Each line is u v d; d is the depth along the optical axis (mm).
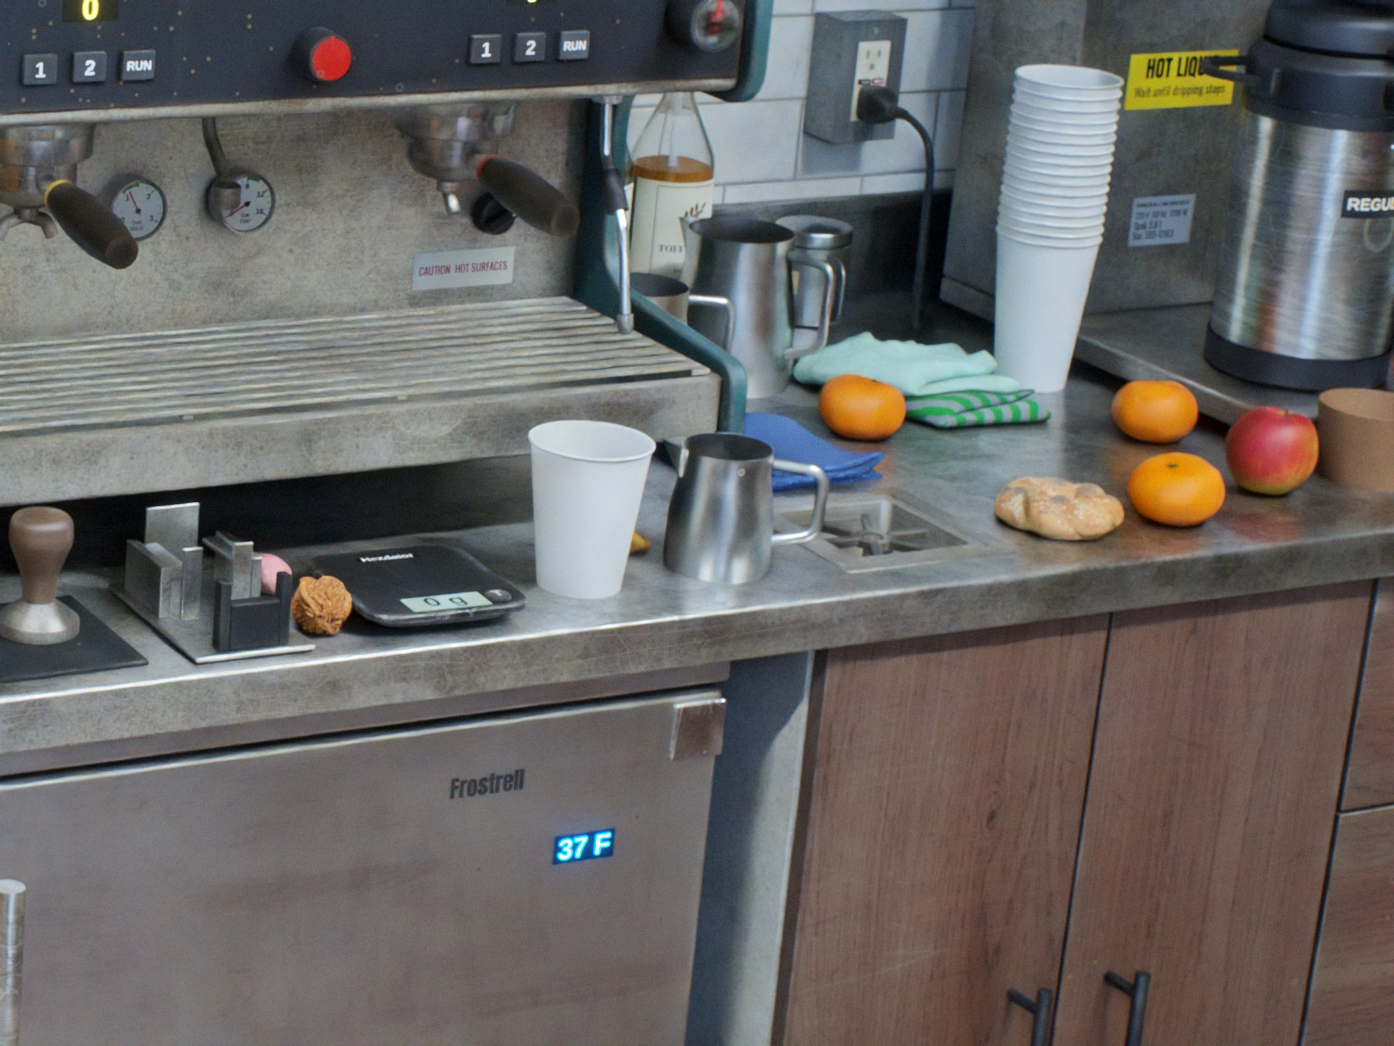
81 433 2361
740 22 2453
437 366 2525
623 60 2462
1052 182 2920
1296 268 2871
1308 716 2710
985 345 3123
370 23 2371
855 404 2808
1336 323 2876
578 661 2392
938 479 2739
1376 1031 2850
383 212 2657
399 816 2397
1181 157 3093
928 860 2595
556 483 2416
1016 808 2615
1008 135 2965
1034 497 2618
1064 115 2902
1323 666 2700
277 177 2611
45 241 2549
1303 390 2897
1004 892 2636
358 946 2417
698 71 2490
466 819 2421
